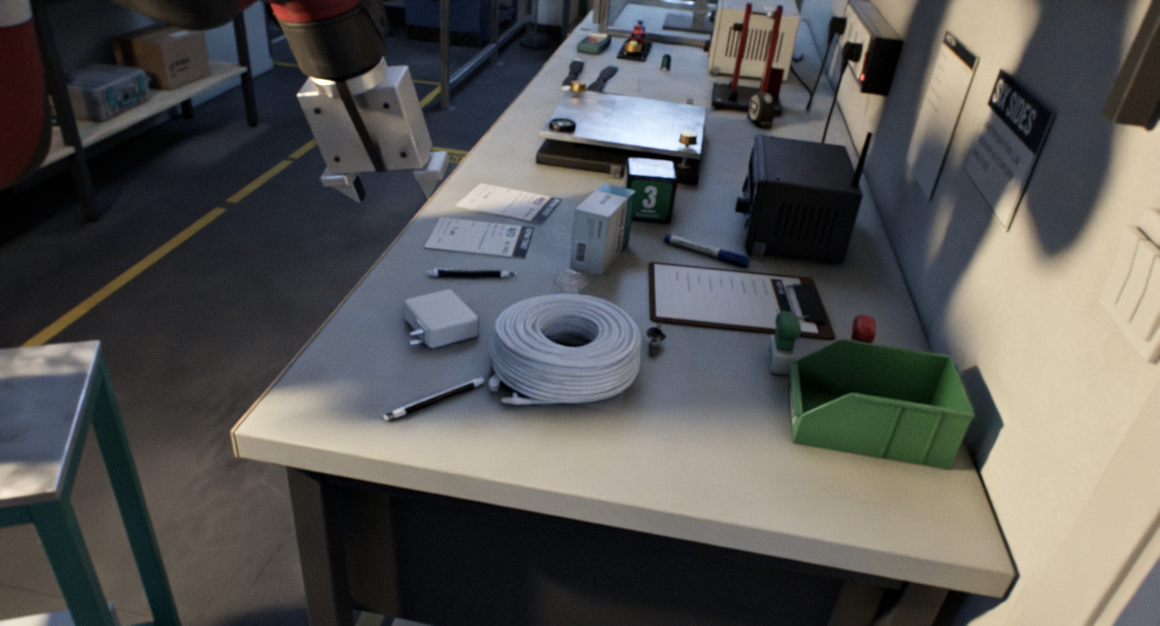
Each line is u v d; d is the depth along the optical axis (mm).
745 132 1732
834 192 1151
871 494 787
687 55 2296
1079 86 755
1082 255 700
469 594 1015
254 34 4656
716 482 785
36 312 2492
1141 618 563
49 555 887
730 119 1804
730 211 1358
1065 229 738
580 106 1588
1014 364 797
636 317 1039
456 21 5649
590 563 947
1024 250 816
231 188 3387
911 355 880
